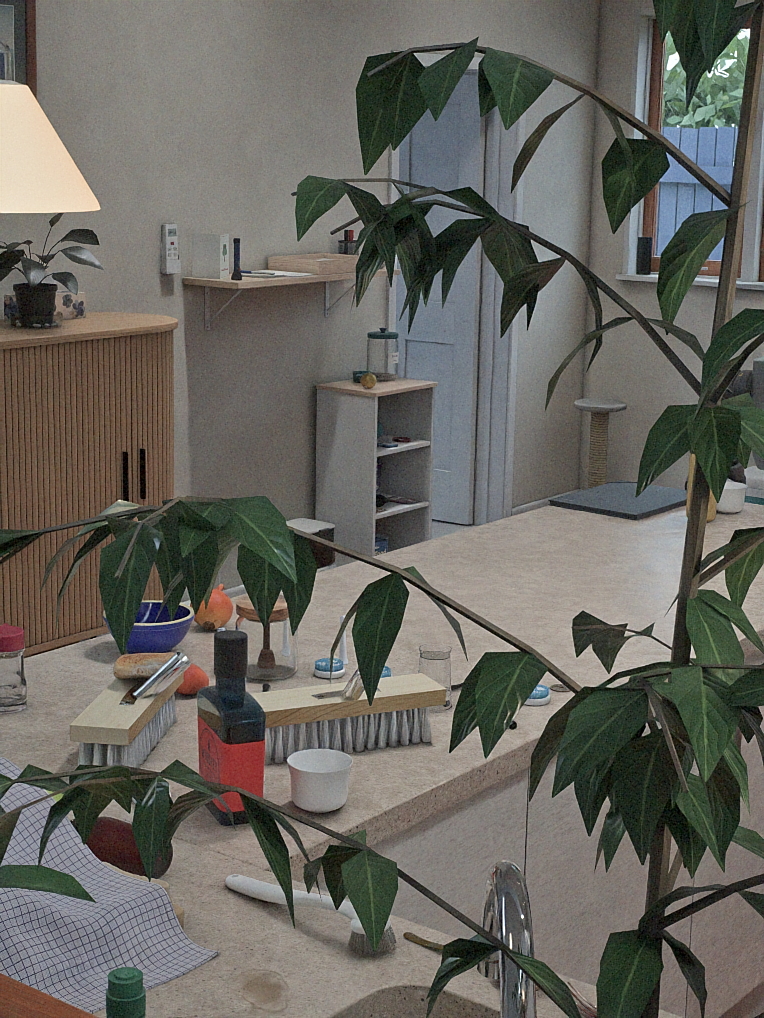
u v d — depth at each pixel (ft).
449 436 25.907
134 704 7.770
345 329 22.103
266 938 6.115
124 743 7.469
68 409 16.511
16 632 8.365
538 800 8.448
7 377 15.861
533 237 2.690
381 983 5.809
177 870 6.660
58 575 16.719
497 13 23.753
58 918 5.808
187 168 19.433
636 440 26.600
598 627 3.271
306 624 10.001
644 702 2.091
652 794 2.090
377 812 7.272
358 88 2.469
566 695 8.829
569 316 26.397
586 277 2.658
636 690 2.111
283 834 7.019
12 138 3.228
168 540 2.464
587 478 27.238
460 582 11.002
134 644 9.212
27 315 16.724
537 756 2.178
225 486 20.712
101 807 2.957
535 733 8.260
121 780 2.657
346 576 11.093
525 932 3.676
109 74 18.310
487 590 10.823
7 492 16.077
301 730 7.834
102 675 9.000
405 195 2.609
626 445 26.720
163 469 17.681
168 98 19.043
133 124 18.686
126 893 6.063
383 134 2.512
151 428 17.440
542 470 26.419
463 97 24.770
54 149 3.291
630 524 12.739
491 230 2.766
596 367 26.825
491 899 4.075
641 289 26.141
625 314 26.373
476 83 24.610
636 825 2.097
